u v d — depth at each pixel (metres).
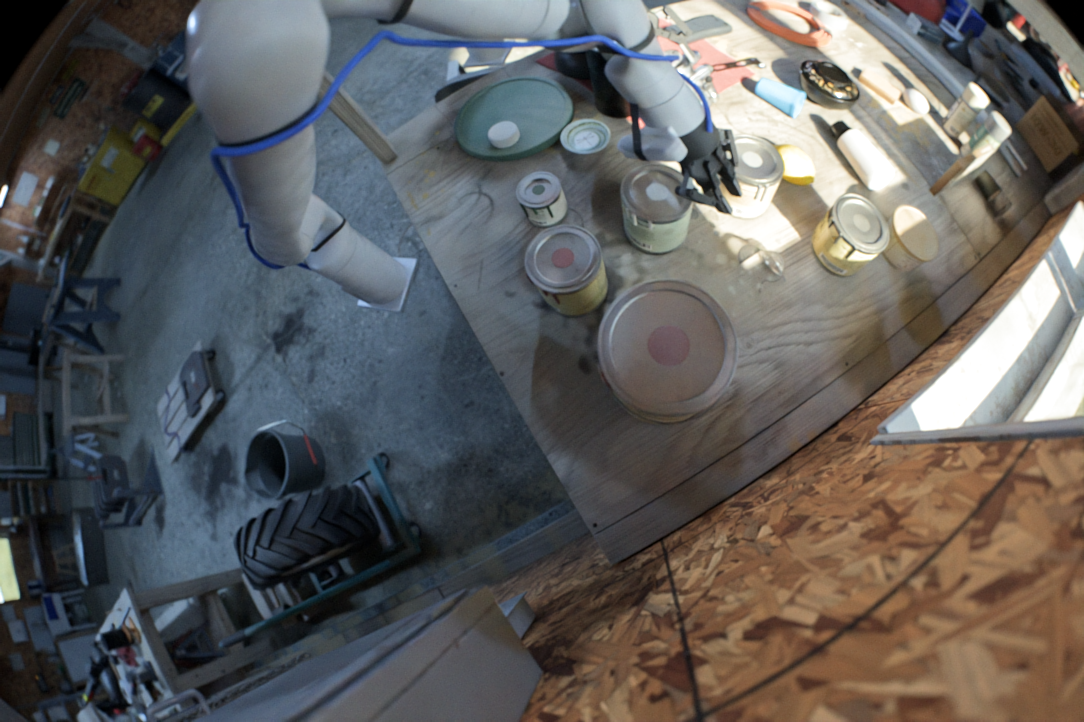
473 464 1.794
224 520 2.078
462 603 0.343
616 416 0.706
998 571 0.116
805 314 0.654
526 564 1.422
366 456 1.889
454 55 1.963
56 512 2.883
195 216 2.356
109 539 2.505
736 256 0.680
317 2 0.127
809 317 0.653
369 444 1.889
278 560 1.224
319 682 0.213
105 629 1.280
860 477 0.367
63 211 2.089
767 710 0.165
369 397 1.900
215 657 1.633
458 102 0.797
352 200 1.998
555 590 0.776
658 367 0.512
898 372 0.632
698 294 0.502
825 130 0.647
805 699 0.154
